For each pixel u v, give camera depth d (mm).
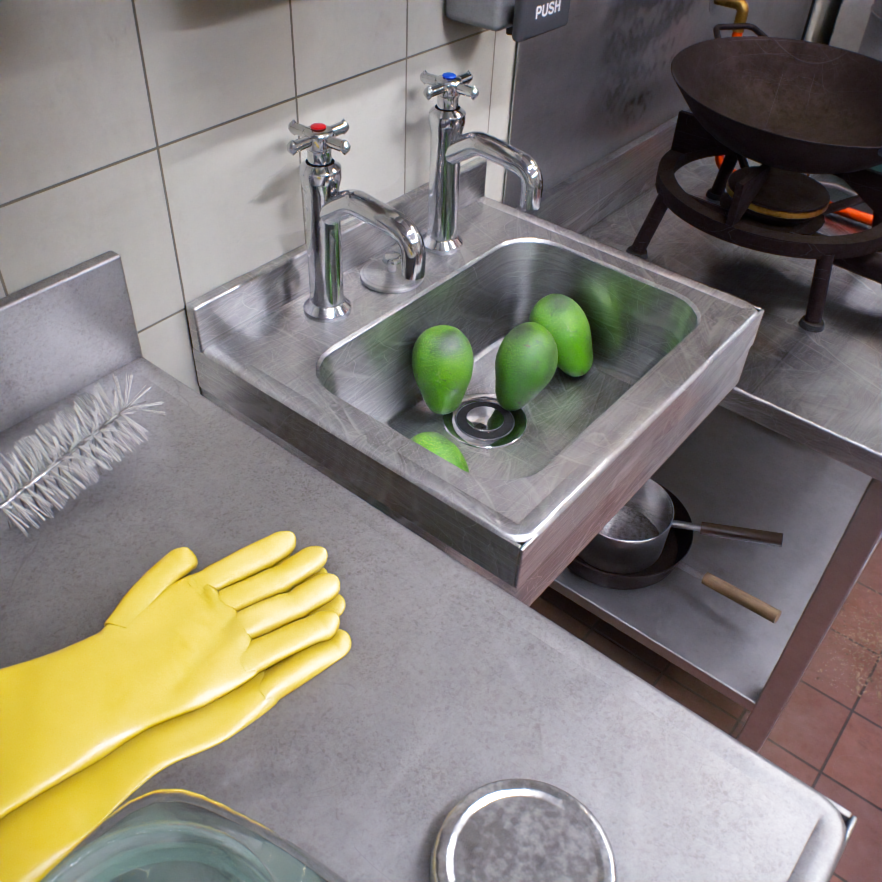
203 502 628
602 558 1479
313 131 740
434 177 909
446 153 887
